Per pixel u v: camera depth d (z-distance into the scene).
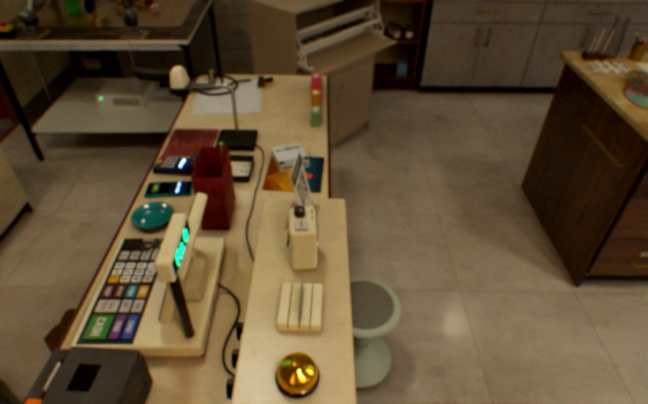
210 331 1.113
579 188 2.373
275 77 2.255
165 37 2.788
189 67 2.880
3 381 1.978
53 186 3.057
